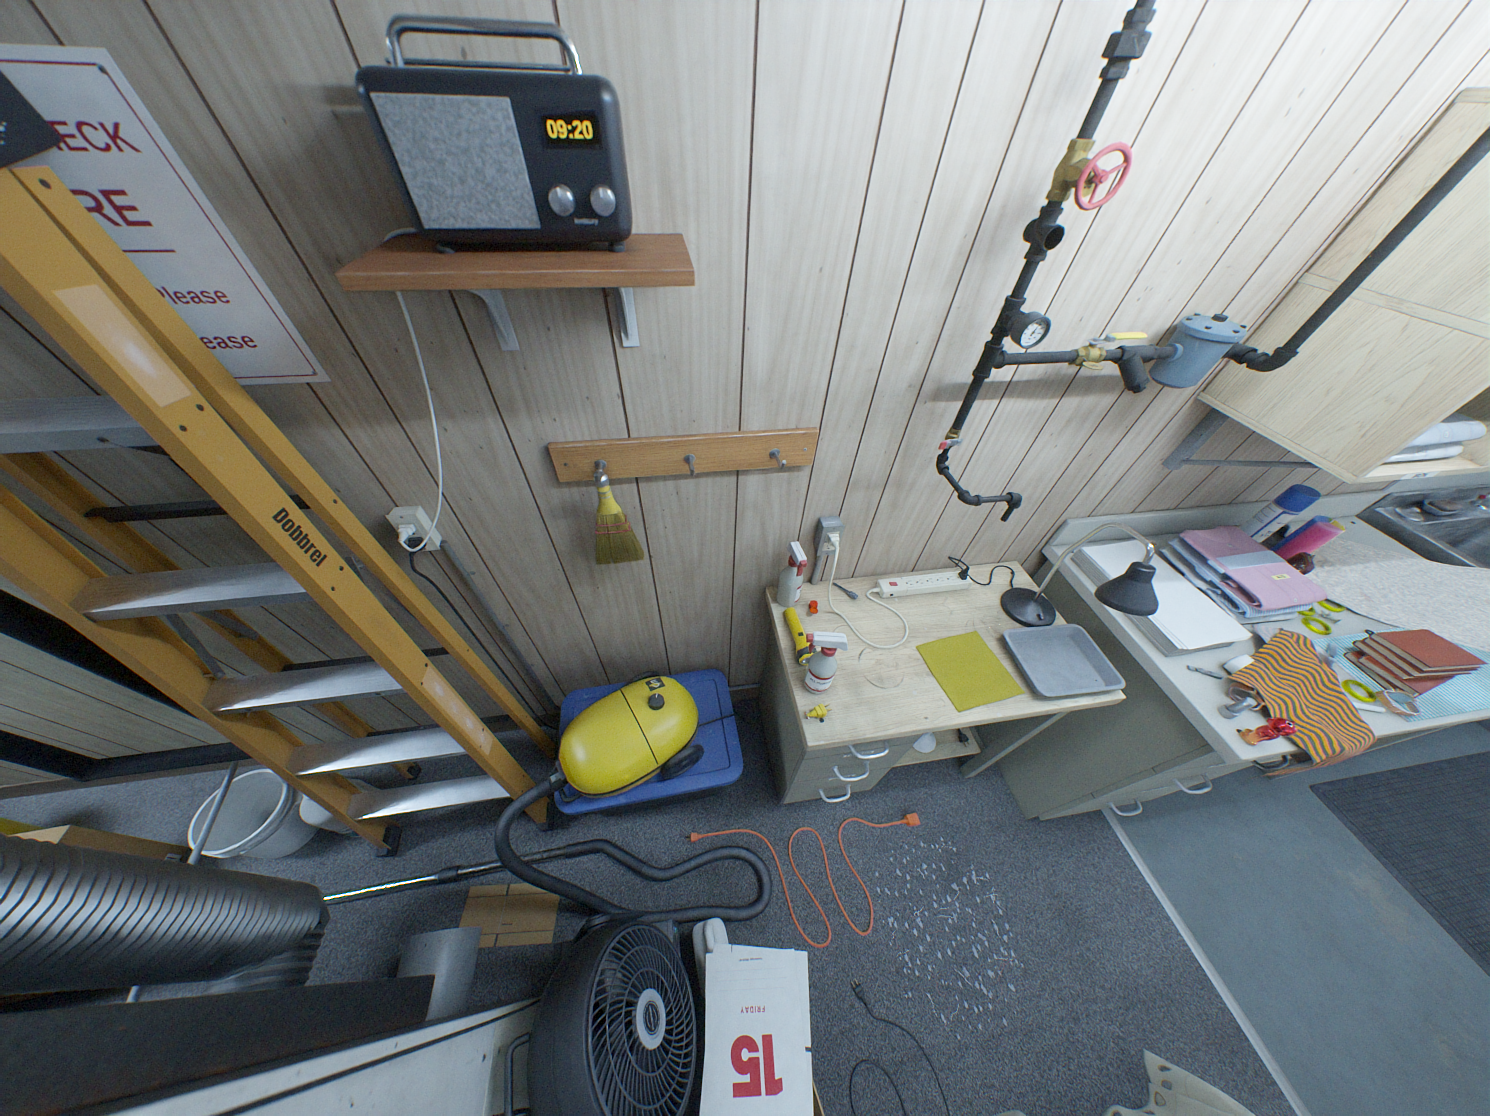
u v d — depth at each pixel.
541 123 0.463
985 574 1.391
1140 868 1.543
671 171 0.600
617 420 0.861
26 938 0.670
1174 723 1.096
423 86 0.434
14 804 1.582
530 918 1.403
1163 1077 1.090
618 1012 0.797
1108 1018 1.290
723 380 0.833
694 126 0.571
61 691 1.209
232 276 0.609
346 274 0.483
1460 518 1.491
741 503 1.073
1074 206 0.705
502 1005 0.951
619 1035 0.775
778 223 0.662
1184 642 1.083
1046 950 1.389
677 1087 0.811
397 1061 0.565
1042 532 1.351
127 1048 0.451
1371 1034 1.283
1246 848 1.594
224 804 1.441
